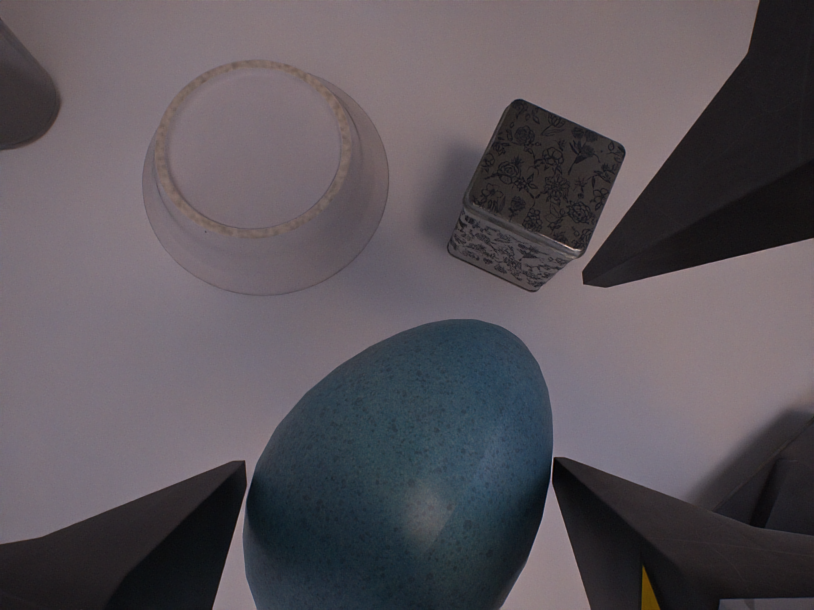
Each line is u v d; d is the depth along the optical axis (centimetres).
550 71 46.4
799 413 41.8
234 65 39.4
